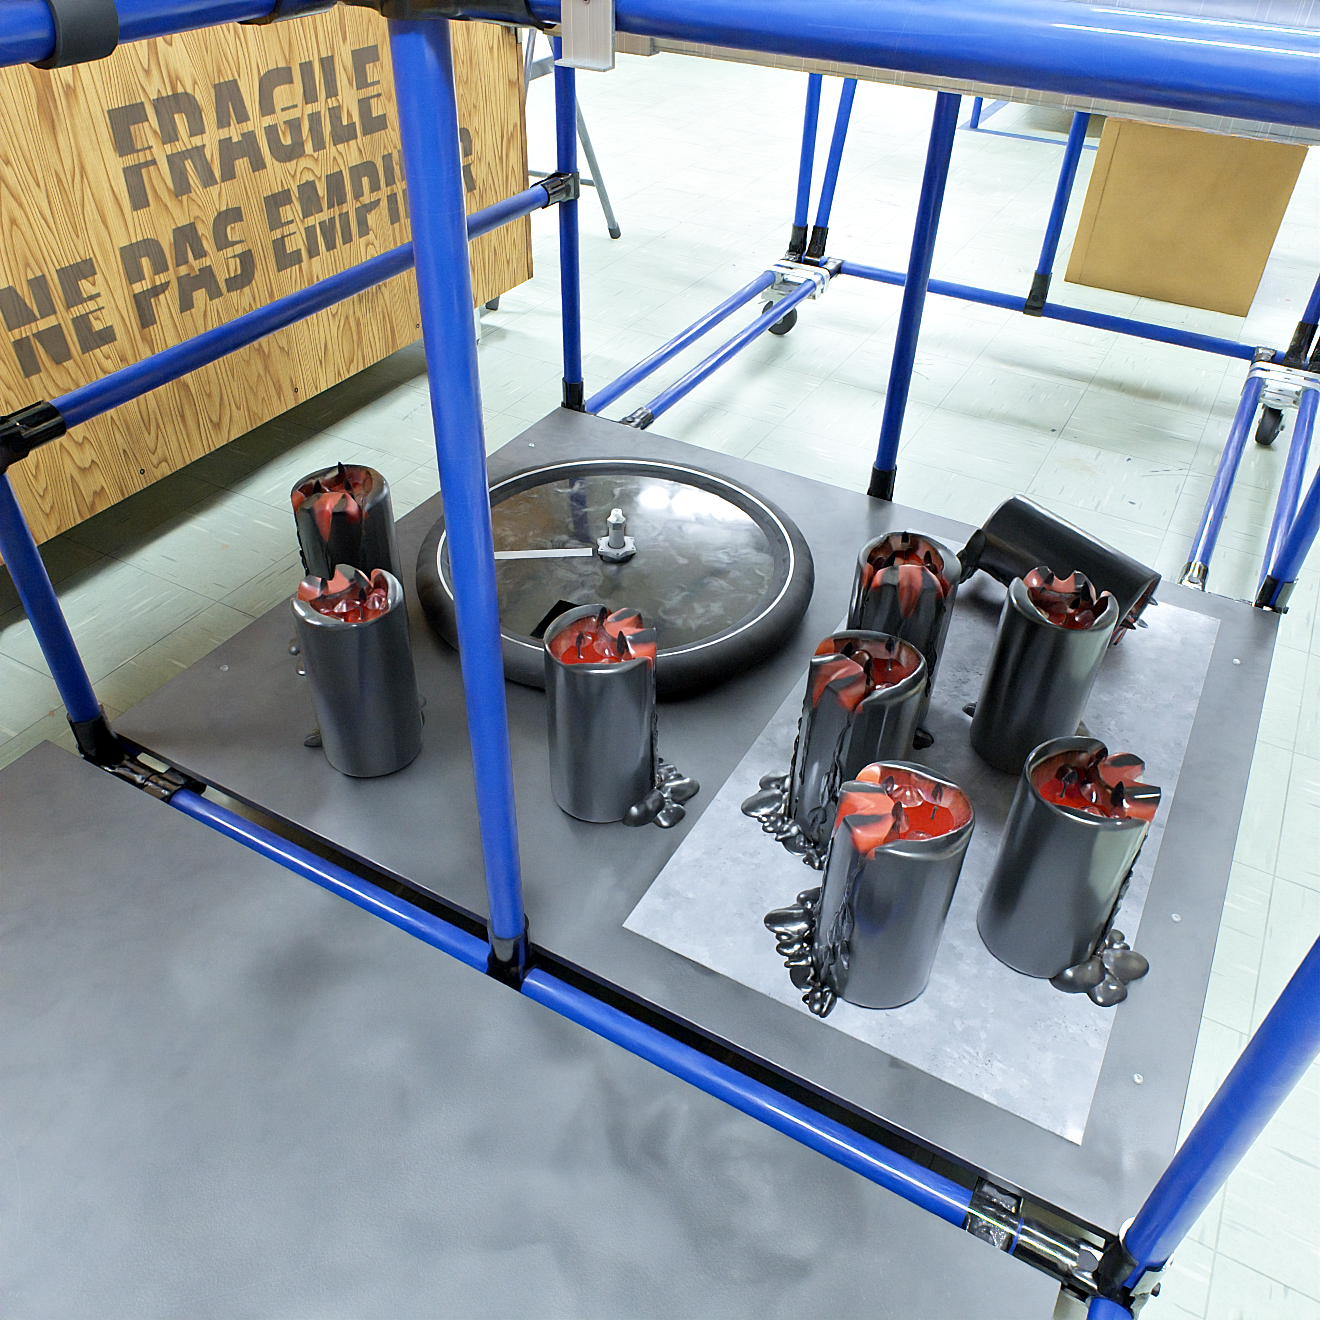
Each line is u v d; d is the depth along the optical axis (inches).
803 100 156.58
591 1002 36.25
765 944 37.32
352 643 38.64
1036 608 40.50
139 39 16.26
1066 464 76.37
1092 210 99.19
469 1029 34.68
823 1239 30.02
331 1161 31.33
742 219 115.33
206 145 58.15
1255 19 14.39
